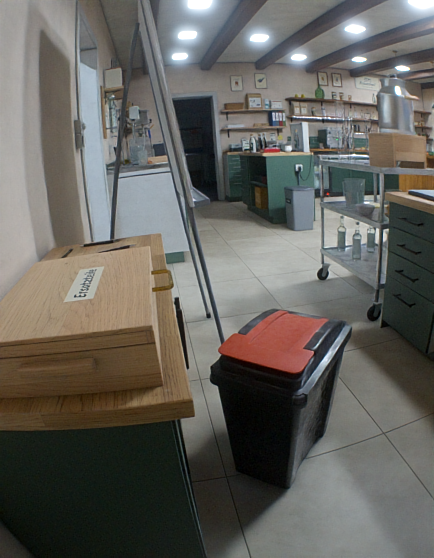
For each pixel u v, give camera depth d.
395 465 1.010
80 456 0.417
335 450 1.144
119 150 1.527
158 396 0.417
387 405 1.317
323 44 4.597
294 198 4.018
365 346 1.767
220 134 6.394
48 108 1.212
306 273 2.838
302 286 2.596
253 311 2.280
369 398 1.381
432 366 1.503
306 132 4.245
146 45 1.410
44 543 0.486
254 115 6.369
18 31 0.775
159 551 0.529
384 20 3.133
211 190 8.502
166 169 3.052
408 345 1.712
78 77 1.738
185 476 0.471
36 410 0.388
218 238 4.073
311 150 6.154
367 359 1.654
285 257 3.259
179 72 5.861
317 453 1.143
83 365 0.393
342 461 1.085
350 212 2.096
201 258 1.439
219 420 1.370
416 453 1.035
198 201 1.361
